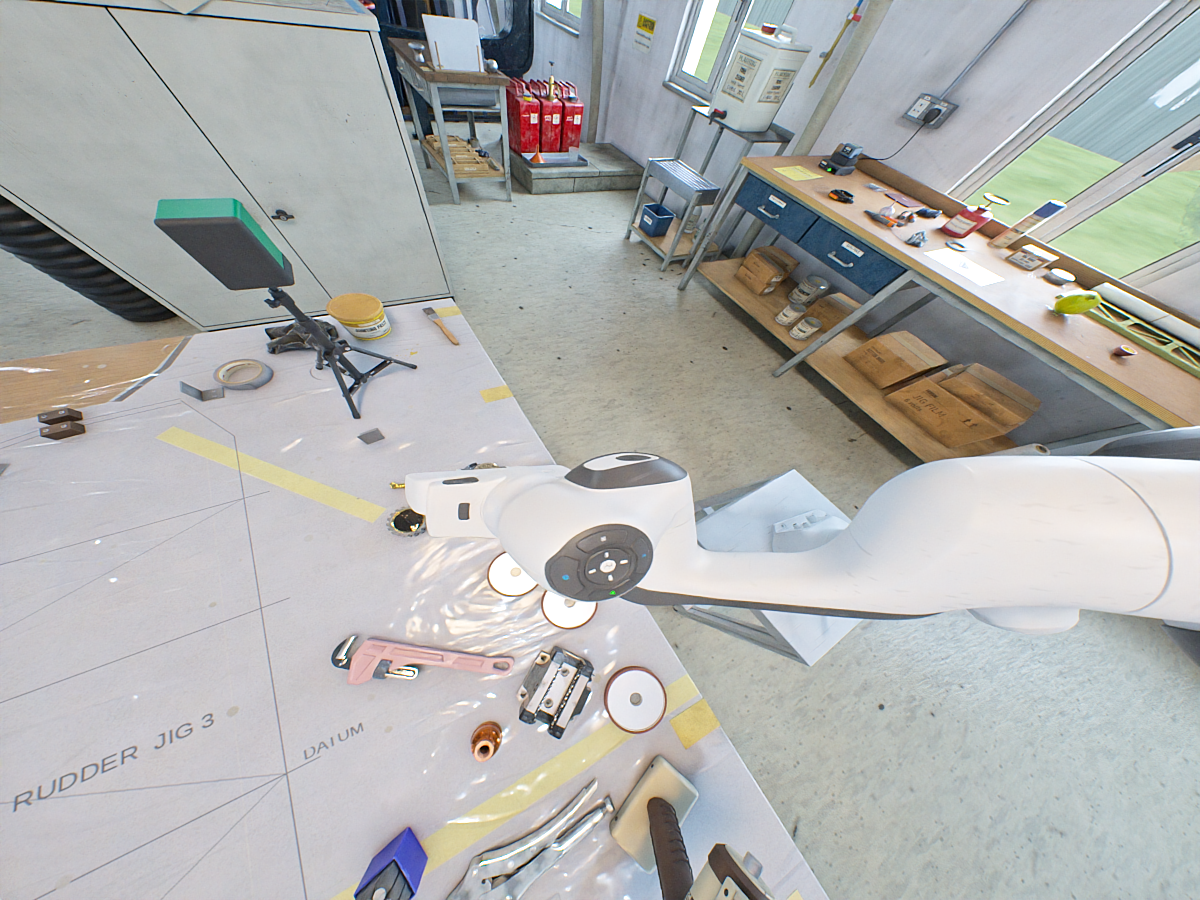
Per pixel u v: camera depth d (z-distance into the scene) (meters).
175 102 0.939
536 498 0.247
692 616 1.128
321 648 0.516
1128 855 1.056
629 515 0.219
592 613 0.581
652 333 2.092
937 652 1.305
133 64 0.859
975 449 1.637
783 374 2.050
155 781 0.424
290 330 0.794
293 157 1.134
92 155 0.970
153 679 0.473
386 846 0.419
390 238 1.500
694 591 0.281
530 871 0.415
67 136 0.923
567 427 1.634
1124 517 0.156
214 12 0.831
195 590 0.533
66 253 1.293
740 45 1.615
